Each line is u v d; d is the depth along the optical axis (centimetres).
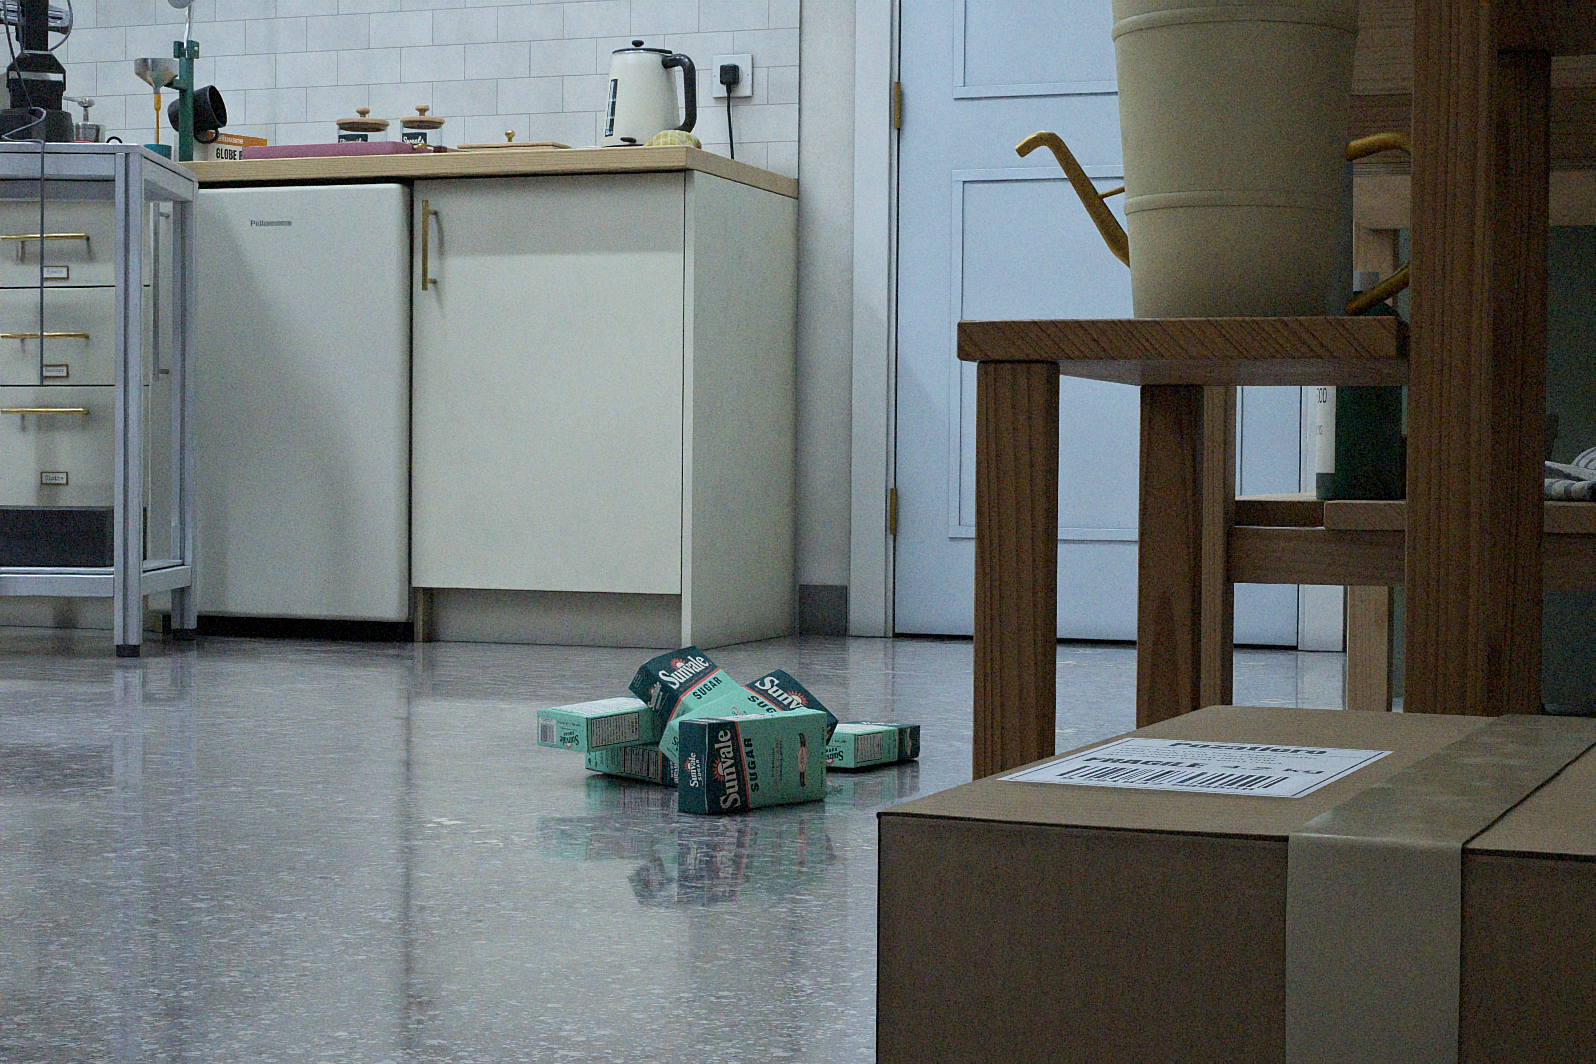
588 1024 160.9
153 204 502.8
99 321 517.0
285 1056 151.5
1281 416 496.6
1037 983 77.4
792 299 524.9
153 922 194.7
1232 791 83.5
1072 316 509.6
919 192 519.4
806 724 266.7
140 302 452.6
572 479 483.8
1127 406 506.4
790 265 523.4
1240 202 145.4
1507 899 72.0
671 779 278.9
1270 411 497.2
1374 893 73.3
